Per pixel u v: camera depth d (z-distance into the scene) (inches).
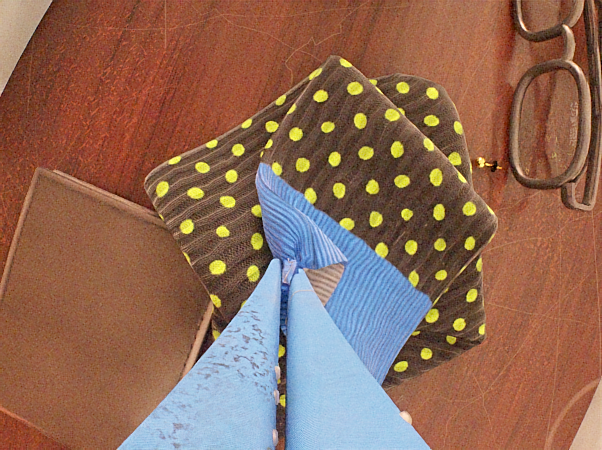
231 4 6.77
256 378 2.99
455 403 6.97
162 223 6.14
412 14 6.91
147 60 6.71
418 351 6.60
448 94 6.94
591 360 7.10
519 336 7.02
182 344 6.15
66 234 6.06
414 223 6.01
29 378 6.03
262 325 3.71
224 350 3.26
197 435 2.33
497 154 6.98
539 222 7.02
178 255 6.15
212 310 5.97
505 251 6.99
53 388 6.05
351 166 6.08
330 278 5.38
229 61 6.77
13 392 6.02
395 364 6.61
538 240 7.03
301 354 3.39
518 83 6.74
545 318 7.04
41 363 6.04
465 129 6.95
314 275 5.45
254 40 6.79
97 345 6.08
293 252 5.07
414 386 6.93
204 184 5.89
